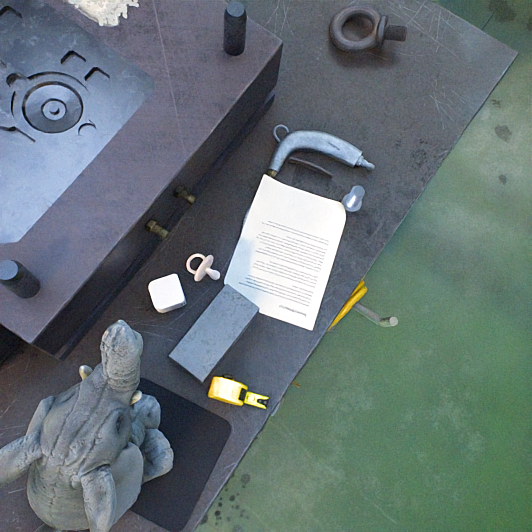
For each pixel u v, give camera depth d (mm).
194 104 857
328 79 1067
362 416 1624
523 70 1950
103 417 681
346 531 1547
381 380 1654
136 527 853
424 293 1730
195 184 933
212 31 890
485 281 1753
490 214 1811
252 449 1581
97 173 818
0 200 799
